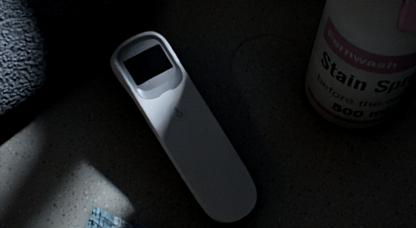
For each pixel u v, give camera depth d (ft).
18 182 1.471
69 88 1.584
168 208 1.450
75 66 1.549
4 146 1.511
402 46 1.248
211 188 1.388
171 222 1.435
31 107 1.558
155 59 1.459
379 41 1.244
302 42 1.657
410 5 1.097
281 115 1.561
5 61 1.473
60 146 1.513
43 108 1.558
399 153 1.521
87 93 1.578
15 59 1.482
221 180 1.395
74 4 1.539
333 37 1.320
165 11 1.693
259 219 1.442
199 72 1.611
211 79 1.602
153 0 1.708
